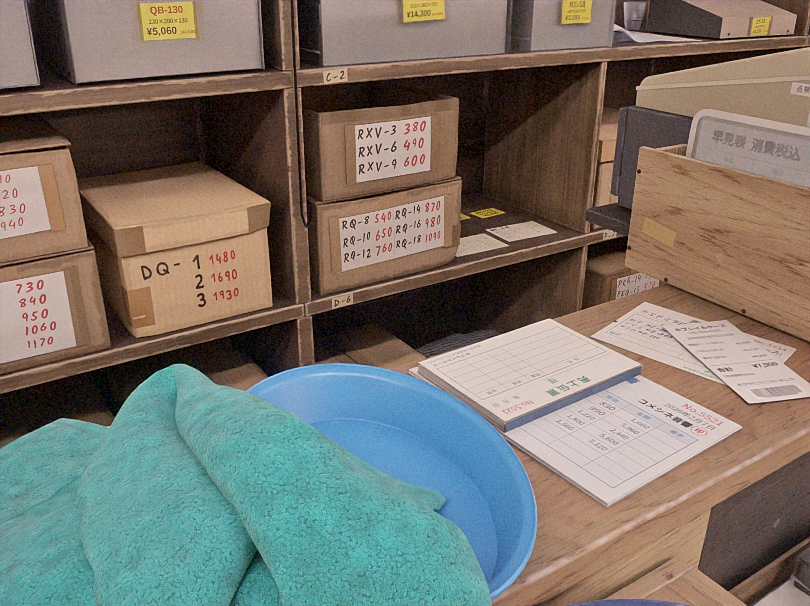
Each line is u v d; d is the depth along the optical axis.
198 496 0.303
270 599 0.285
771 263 0.599
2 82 0.823
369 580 0.268
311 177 1.096
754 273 0.613
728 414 0.496
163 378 0.386
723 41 1.425
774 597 0.495
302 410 0.479
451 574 0.276
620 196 0.843
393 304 1.634
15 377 0.922
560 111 1.387
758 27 1.479
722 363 0.556
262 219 1.042
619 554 0.401
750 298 0.622
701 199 0.641
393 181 1.139
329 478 0.284
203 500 0.302
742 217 0.612
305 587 0.266
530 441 0.463
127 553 0.285
